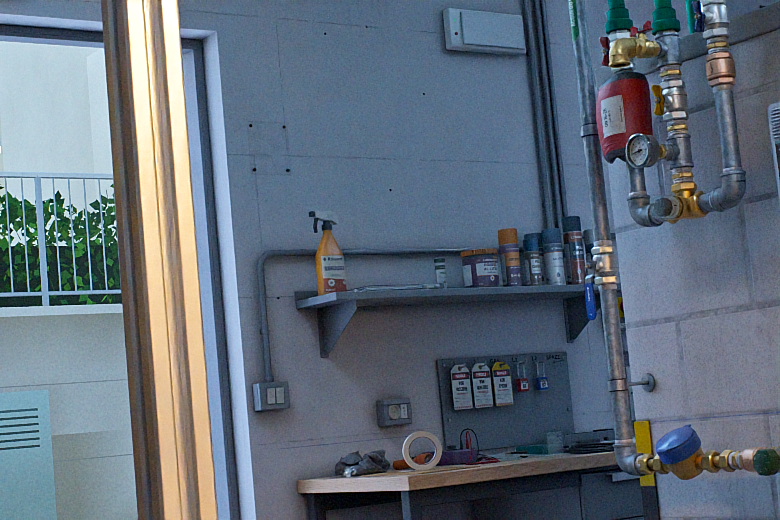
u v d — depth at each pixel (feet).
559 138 17.423
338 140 15.771
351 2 16.125
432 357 16.055
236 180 15.009
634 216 9.535
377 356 15.657
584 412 17.154
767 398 9.090
